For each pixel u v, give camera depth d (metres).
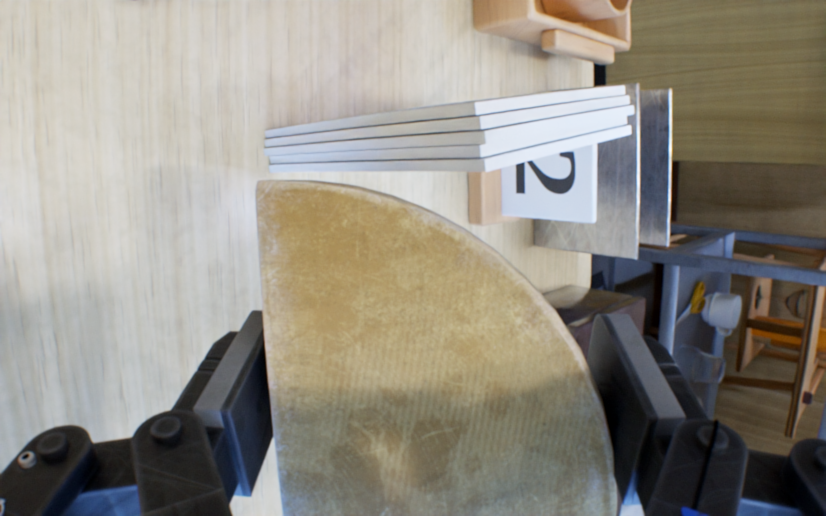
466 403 0.100
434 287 0.102
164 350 0.202
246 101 0.212
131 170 0.186
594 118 0.164
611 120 0.179
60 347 0.176
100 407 0.187
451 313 0.101
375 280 0.102
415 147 0.155
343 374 0.101
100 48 0.172
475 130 0.138
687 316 1.155
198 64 0.196
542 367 0.101
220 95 0.204
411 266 0.102
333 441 0.101
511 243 0.339
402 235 0.102
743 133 1.284
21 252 0.164
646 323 2.232
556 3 0.313
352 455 0.101
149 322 0.197
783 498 0.070
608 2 0.292
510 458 0.100
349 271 0.102
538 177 0.285
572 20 0.322
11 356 0.165
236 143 0.212
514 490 0.100
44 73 0.161
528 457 0.100
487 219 0.302
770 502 0.070
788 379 1.848
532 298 0.101
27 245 0.165
